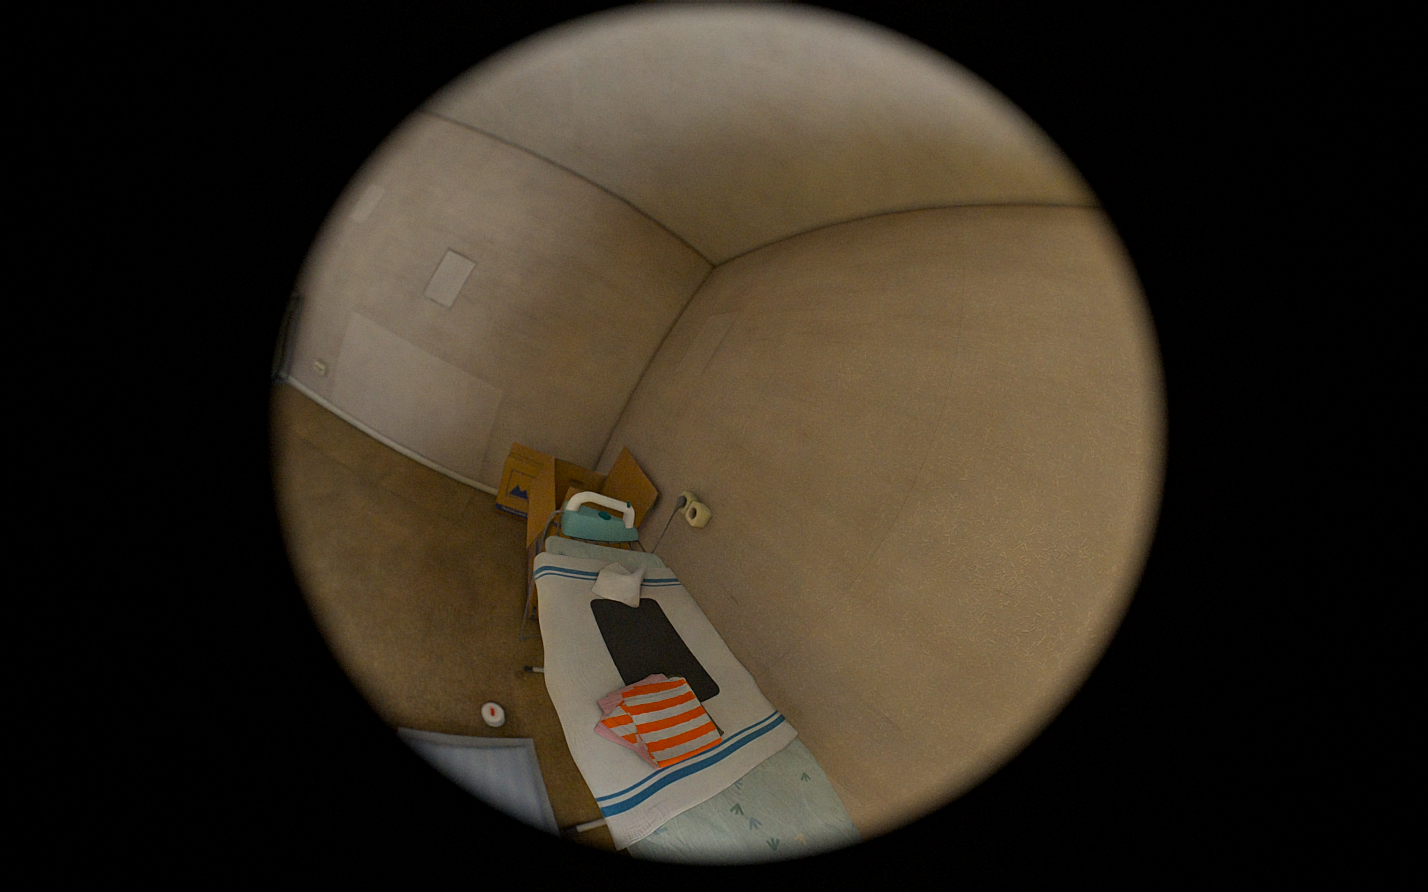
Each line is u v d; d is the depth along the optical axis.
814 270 0.850
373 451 0.613
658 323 1.764
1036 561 0.138
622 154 0.761
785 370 0.764
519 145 0.557
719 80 0.258
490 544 1.012
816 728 0.227
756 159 0.660
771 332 0.895
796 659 0.366
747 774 0.115
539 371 1.419
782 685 0.344
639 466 1.162
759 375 0.848
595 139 0.625
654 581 0.595
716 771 0.117
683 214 1.270
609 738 0.131
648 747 0.133
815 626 0.386
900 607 0.293
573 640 0.287
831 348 0.658
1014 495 0.215
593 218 1.199
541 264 1.159
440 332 0.897
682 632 0.448
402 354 0.736
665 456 1.093
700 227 1.365
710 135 0.570
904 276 0.524
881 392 0.501
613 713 0.176
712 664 0.376
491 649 0.471
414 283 0.627
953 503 0.306
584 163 0.839
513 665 0.475
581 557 0.529
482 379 1.194
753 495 0.666
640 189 1.086
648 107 0.417
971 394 0.332
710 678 0.331
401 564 0.412
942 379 0.391
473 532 0.978
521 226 0.951
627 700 0.207
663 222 1.425
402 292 0.584
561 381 1.528
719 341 1.163
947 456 0.344
